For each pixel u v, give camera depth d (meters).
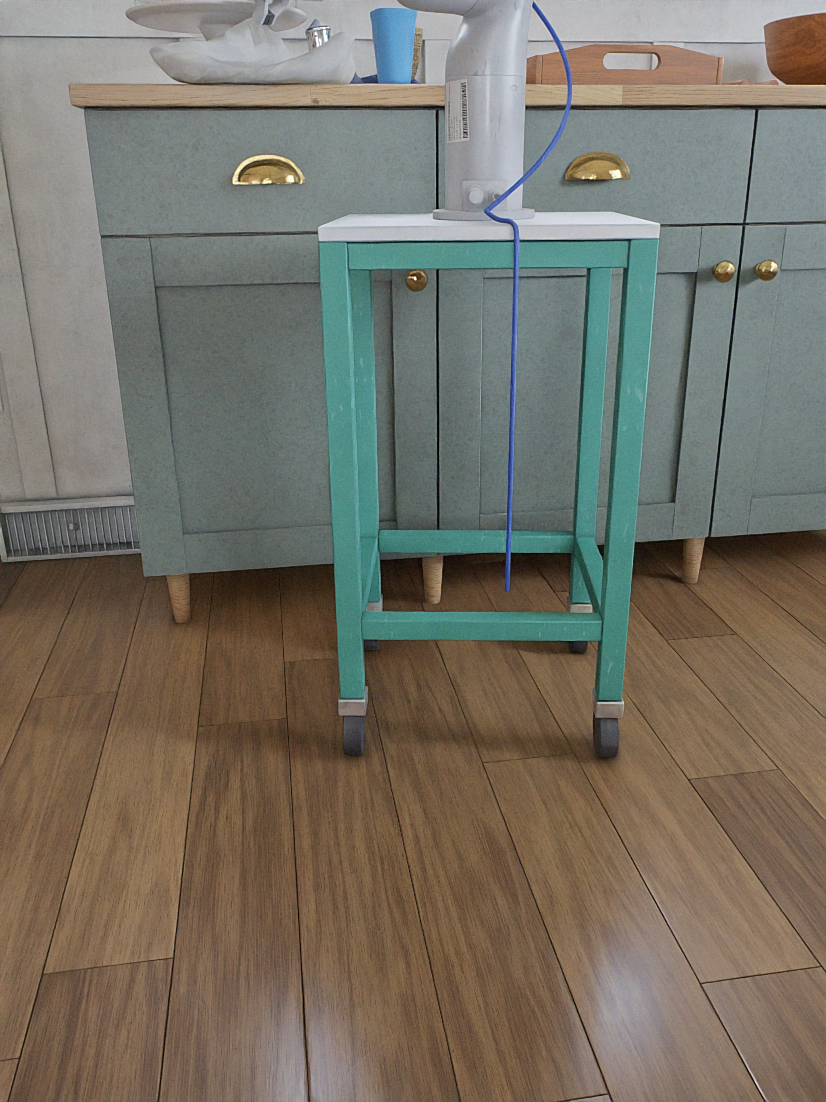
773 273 1.512
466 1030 0.865
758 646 1.554
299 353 1.480
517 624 1.191
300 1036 0.861
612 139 1.428
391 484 1.584
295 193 1.386
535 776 1.226
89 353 1.856
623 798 1.182
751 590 1.760
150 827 1.139
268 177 1.347
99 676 1.484
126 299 1.403
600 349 1.353
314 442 1.536
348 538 1.154
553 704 1.392
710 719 1.349
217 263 1.405
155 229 1.374
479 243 1.022
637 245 1.015
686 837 1.111
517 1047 0.847
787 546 1.963
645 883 1.041
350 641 1.207
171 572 1.571
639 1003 0.891
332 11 1.696
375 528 1.467
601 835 1.116
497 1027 0.867
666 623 1.636
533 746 1.290
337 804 1.176
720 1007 0.885
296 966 0.937
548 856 1.083
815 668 1.483
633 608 1.693
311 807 1.171
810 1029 0.862
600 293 1.324
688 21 1.796
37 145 1.709
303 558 1.599
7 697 1.427
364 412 1.399
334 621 1.657
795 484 1.705
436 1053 0.842
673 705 1.385
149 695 1.428
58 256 1.783
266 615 1.683
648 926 0.981
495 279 1.486
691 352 1.573
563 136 1.416
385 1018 0.878
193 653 1.552
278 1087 0.813
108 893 1.035
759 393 1.620
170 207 1.366
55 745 1.305
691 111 1.431
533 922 0.988
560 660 1.516
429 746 1.293
